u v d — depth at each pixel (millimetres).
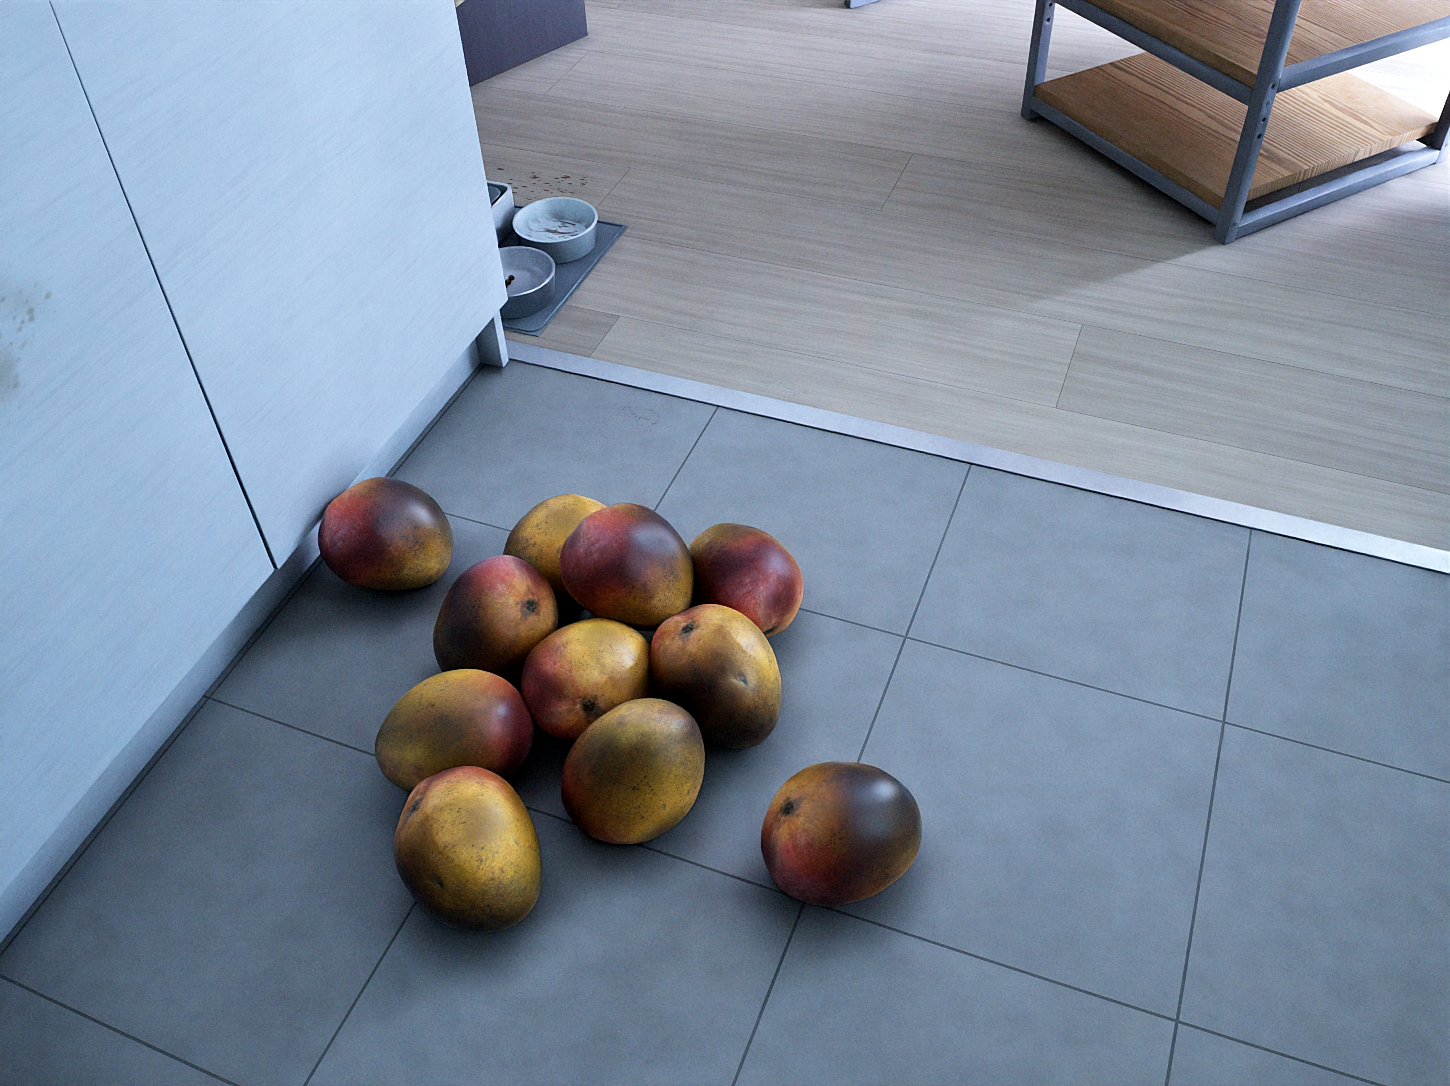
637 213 1965
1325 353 1669
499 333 1667
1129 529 1451
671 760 1115
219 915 1143
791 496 1507
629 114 2197
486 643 1227
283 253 1193
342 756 1263
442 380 1628
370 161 1285
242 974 1102
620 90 2263
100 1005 1083
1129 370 1655
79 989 1094
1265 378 1636
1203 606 1366
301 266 1223
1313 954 1082
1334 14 1825
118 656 1114
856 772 1091
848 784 1076
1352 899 1117
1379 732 1242
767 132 2135
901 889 1142
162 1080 1036
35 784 1054
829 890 1064
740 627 1204
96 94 940
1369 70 2249
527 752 1206
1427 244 1847
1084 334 1712
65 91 913
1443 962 1071
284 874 1171
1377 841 1157
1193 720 1261
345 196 1260
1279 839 1163
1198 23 1809
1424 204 1925
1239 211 1823
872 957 1097
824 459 1551
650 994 1079
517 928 1127
